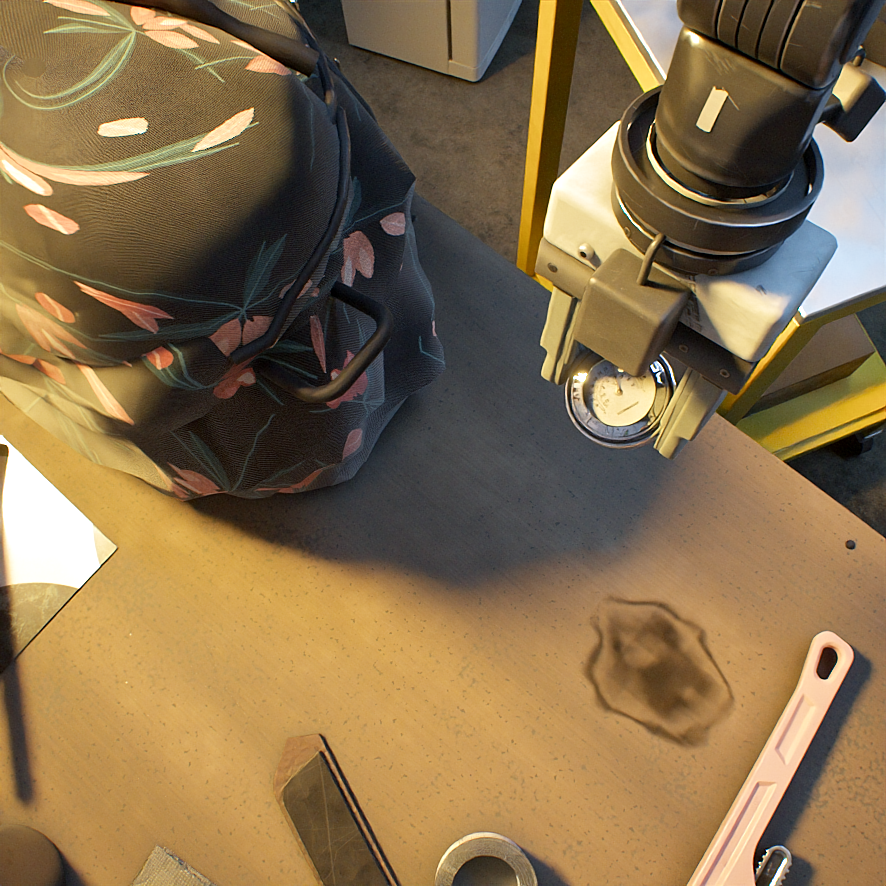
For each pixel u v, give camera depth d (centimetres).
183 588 61.9
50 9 42.1
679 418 38.2
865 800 56.8
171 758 58.5
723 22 23.4
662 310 30.2
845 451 161.8
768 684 59.2
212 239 40.5
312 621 61.0
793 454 140.4
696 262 29.3
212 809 57.5
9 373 47.6
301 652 60.4
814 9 21.5
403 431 65.0
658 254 29.7
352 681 59.8
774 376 83.1
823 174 28.7
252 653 60.5
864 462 161.1
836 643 58.3
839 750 57.8
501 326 67.3
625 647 60.0
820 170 28.8
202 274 40.8
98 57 41.1
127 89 40.7
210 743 58.8
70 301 40.6
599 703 59.1
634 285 30.7
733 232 27.5
